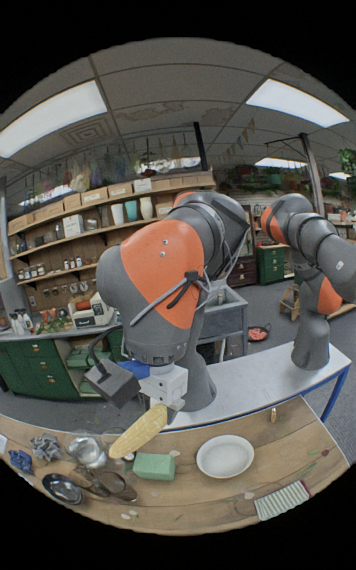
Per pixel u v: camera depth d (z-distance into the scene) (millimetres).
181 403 305
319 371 794
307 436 438
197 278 256
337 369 750
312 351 824
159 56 560
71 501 214
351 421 915
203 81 956
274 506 191
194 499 319
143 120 1582
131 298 258
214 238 402
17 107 453
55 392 1761
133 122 1582
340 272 322
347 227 2547
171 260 246
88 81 666
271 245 4636
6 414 1368
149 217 1791
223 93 1147
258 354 1072
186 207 410
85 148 1889
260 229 4578
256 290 4447
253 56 445
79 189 1845
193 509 276
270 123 1701
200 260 281
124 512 246
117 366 260
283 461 382
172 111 1478
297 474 302
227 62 633
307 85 610
